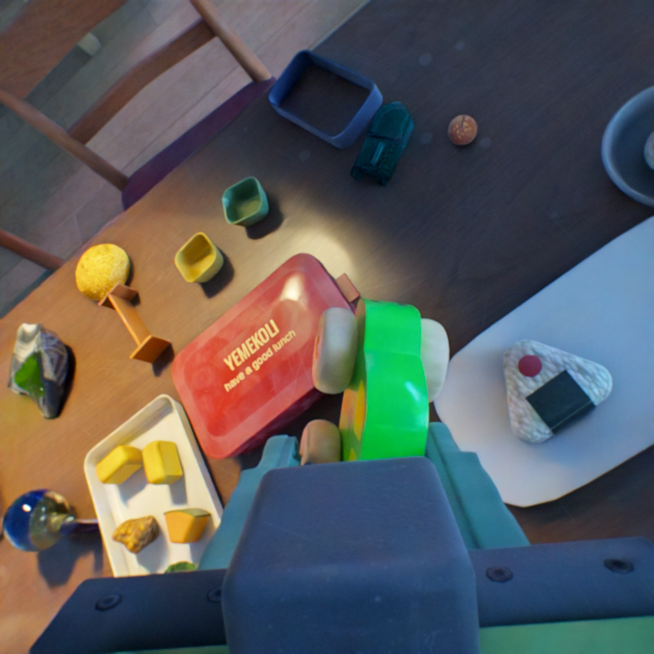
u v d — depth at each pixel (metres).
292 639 0.066
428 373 0.215
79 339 0.689
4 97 0.957
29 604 0.612
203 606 0.096
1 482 0.684
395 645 0.066
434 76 0.559
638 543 0.102
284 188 0.607
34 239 2.043
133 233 0.696
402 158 0.550
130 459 0.569
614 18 0.491
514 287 0.468
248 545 0.074
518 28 0.531
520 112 0.507
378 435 0.186
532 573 0.096
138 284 0.668
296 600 0.066
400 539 0.072
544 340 0.438
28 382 0.675
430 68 0.563
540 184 0.481
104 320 0.678
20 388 0.690
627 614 0.086
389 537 0.072
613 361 0.412
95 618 0.096
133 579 0.107
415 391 0.192
